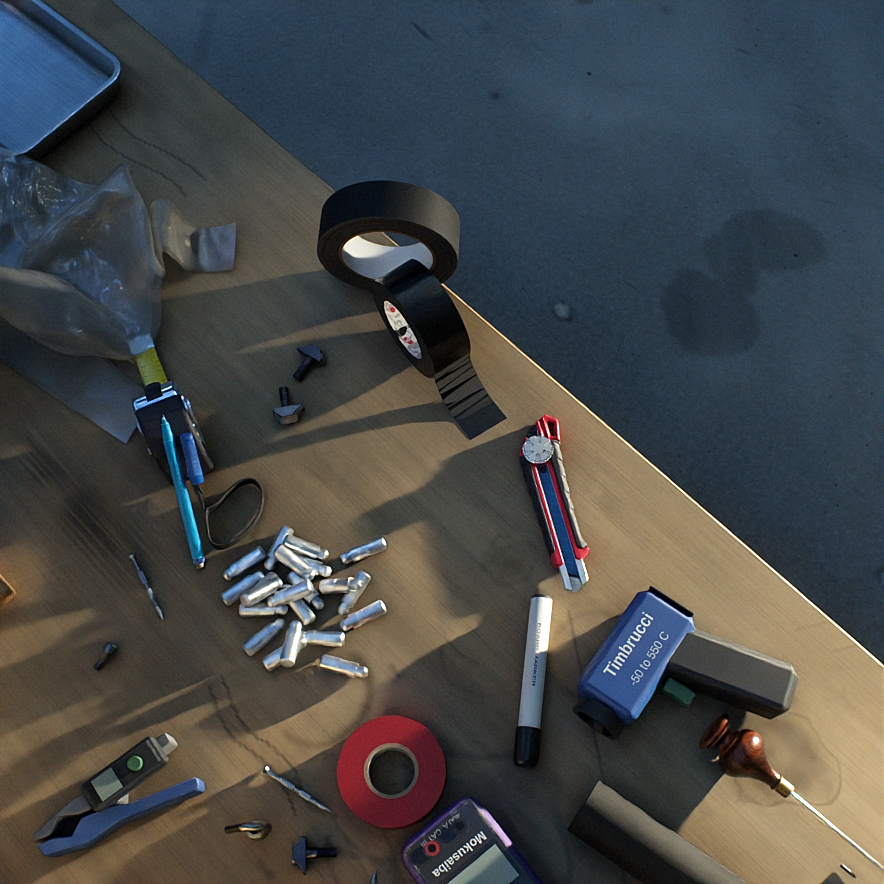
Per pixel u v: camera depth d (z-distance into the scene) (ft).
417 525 2.983
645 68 7.314
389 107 7.261
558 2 7.573
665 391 6.367
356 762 2.679
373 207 2.934
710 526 2.950
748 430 6.251
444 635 2.861
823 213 6.810
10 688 2.848
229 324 3.253
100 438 3.122
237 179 3.460
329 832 2.678
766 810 2.659
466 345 2.993
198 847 2.675
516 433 3.079
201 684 2.834
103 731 2.795
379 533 2.978
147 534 3.002
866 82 7.205
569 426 3.081
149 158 3.507
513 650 2.839
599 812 2.544
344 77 7.378
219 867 2.655
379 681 2.820
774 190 6.890
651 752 2.724
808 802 2.662
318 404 3.138
